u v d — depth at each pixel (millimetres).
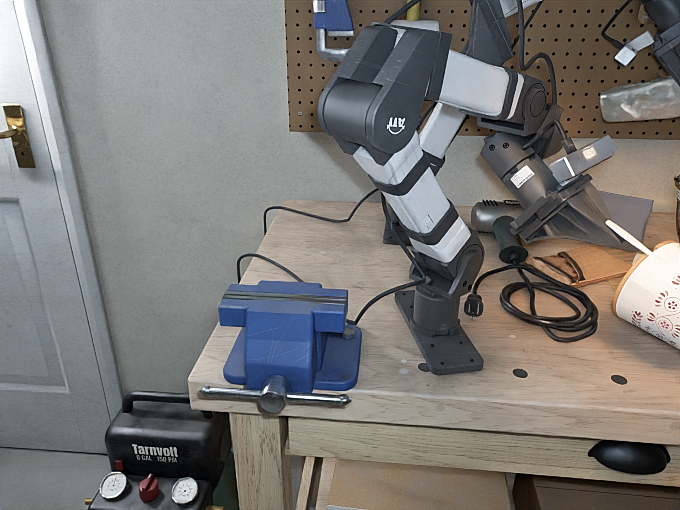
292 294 637
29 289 1498
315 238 1084
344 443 788
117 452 1272
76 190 1332
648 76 1093
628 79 1098
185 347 1520
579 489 1111
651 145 1170
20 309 1527
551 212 711
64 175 1318
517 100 678
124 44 1188
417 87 547
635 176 1201
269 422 770
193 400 707
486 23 926
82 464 1703
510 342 767
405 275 945
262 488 827
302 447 799
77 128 1280
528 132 705
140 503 1218
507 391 674
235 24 1148
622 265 938
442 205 670
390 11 1088
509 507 1037
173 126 1255
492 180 1235
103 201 1353
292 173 1274
